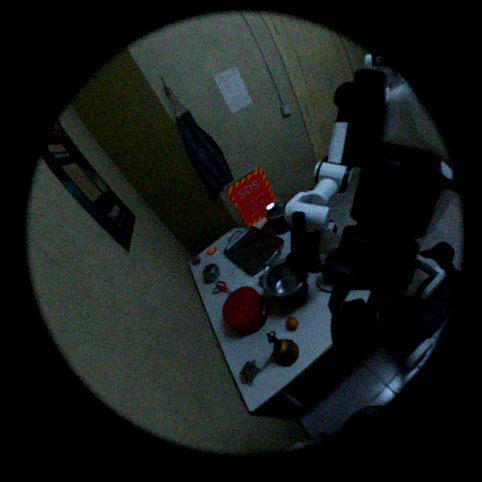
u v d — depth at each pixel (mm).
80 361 218
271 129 1689
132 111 1208
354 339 241
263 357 649
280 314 743
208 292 1026
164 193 1500
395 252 204
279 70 1519
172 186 1508
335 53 1663
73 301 282
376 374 955
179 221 1631
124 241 638
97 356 254
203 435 313
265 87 1528
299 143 1863
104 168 972
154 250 885
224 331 802
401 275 215
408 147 161
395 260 209
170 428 264
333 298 264
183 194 1566
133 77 1128
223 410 447
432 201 162
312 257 601
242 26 1263
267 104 1590
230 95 1440
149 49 1093
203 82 1327
